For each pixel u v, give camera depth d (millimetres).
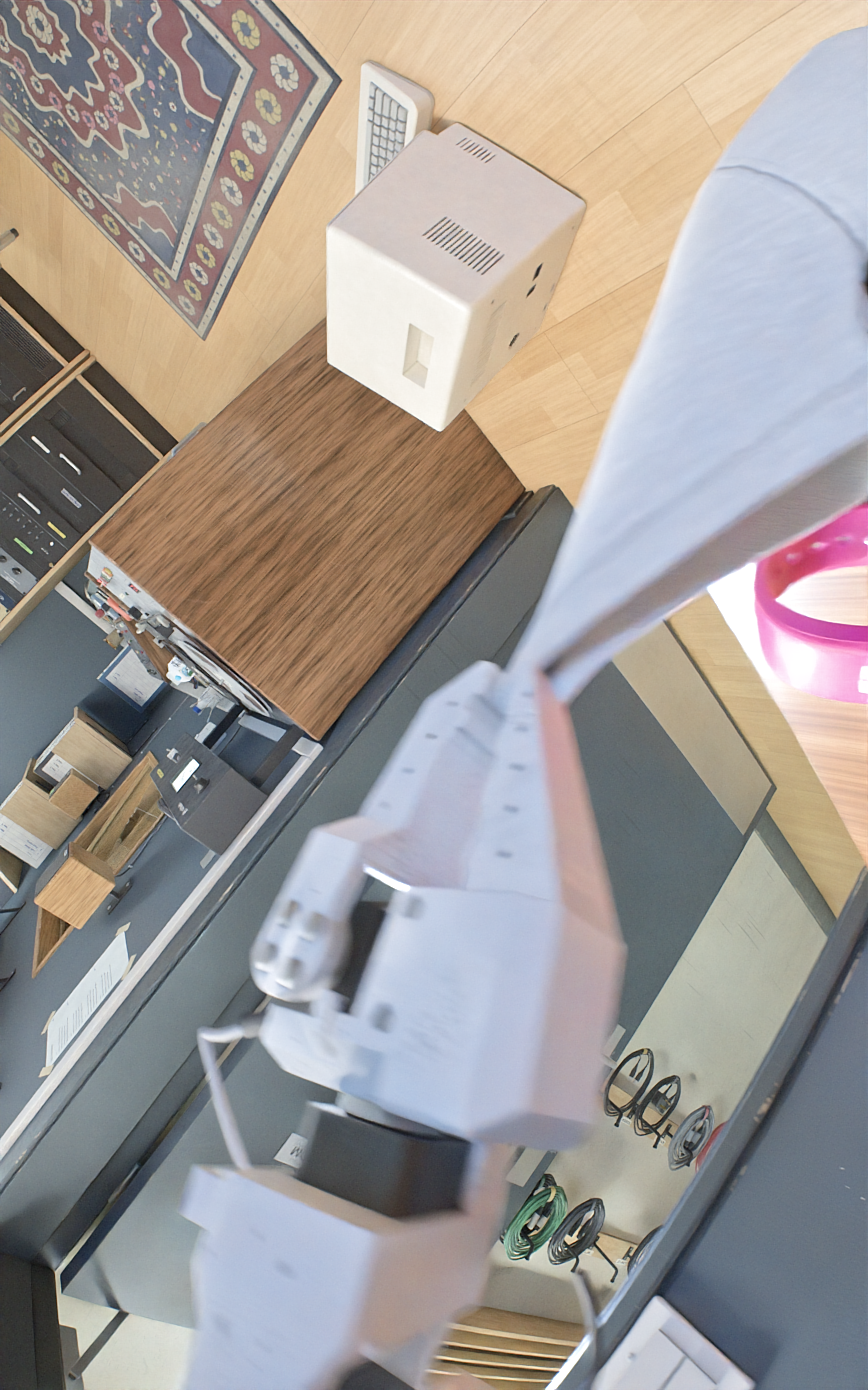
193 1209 99
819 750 338
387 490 1451
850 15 524
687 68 681
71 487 2667
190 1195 101
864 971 451
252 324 1757
